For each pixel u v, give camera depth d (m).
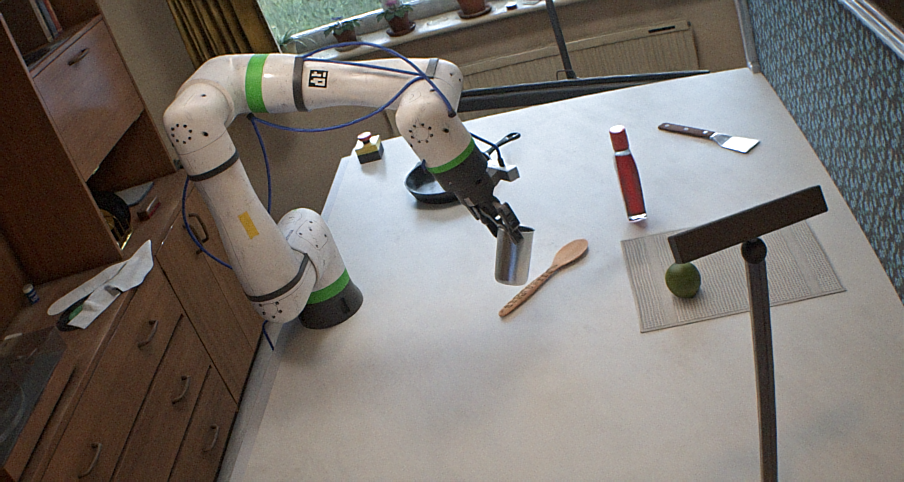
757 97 2.276
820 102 1.773
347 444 1.697
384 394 1.779
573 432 1.527
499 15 3.217
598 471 1.438
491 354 1.769
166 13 3.391
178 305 2.744
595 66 3.330
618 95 2.534
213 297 2.989
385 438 1.675
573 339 1.722
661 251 1.848
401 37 3.324
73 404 2.101
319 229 1.937
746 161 2.030
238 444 2.991
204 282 2.944
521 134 2.511
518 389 1.662
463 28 3.349
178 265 2.785
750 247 0.815
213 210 1.695
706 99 2.352
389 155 2.677
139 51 3.506
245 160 3.811
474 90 3.133
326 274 1.971
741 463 1.342
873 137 1.428
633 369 1.599
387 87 1.650
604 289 1.814
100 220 2.564
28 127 2.376
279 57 1.690
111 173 3.117
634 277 1.808
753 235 0.796
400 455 1.626
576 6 3.236
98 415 2.202
